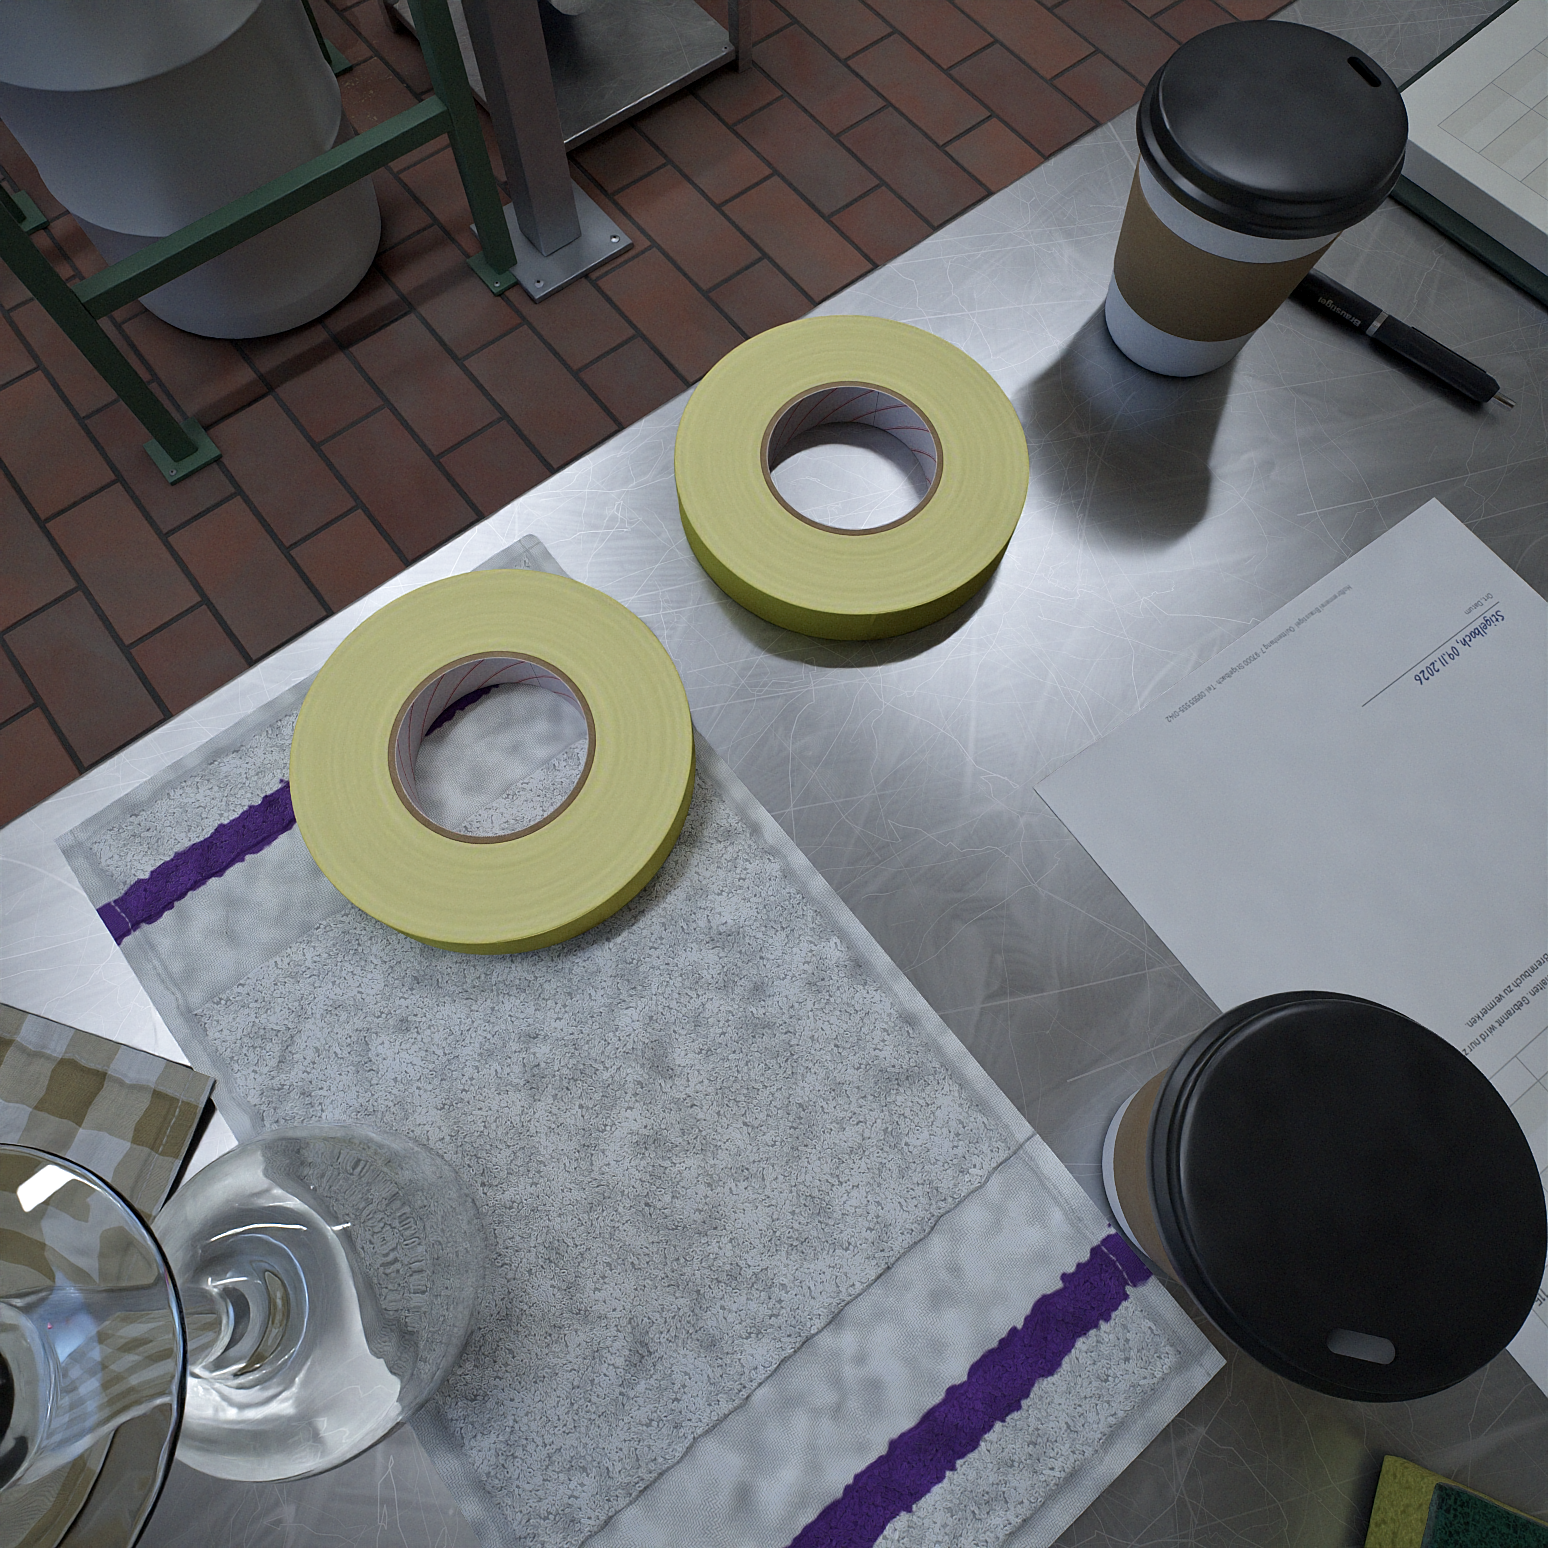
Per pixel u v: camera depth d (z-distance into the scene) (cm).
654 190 165.3
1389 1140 24.1
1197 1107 24.4
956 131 170.1
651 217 163.5
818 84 173.4
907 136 169.7
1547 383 43.7
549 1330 31.3
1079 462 42.2
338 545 143.5
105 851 36.0
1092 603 40.1
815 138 169.3
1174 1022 34.9
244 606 140.2
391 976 34.7
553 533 40.9
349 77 172.8
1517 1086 34.3
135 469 147.2
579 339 155.5
